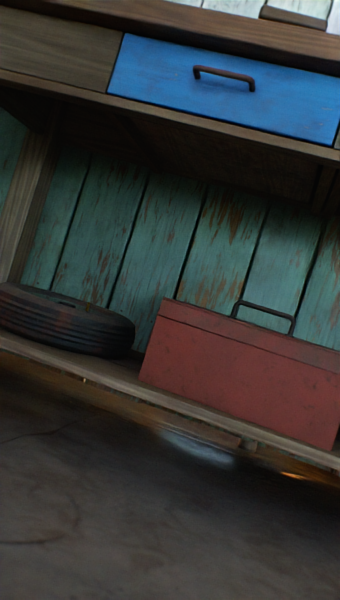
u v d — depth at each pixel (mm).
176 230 1517
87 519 838
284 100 900
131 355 1328
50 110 1468
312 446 927
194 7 897
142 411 1636
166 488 1071
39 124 1436
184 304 1022
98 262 1557
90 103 991
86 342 1098
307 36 857
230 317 1063
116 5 925
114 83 962
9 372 1603
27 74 1000
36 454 1036
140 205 1604
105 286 1548
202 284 1493
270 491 1254
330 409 938
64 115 1499
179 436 1485
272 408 964
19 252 1487
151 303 1518
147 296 1522
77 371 1002
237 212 1487
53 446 1107
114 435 1310
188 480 1156
